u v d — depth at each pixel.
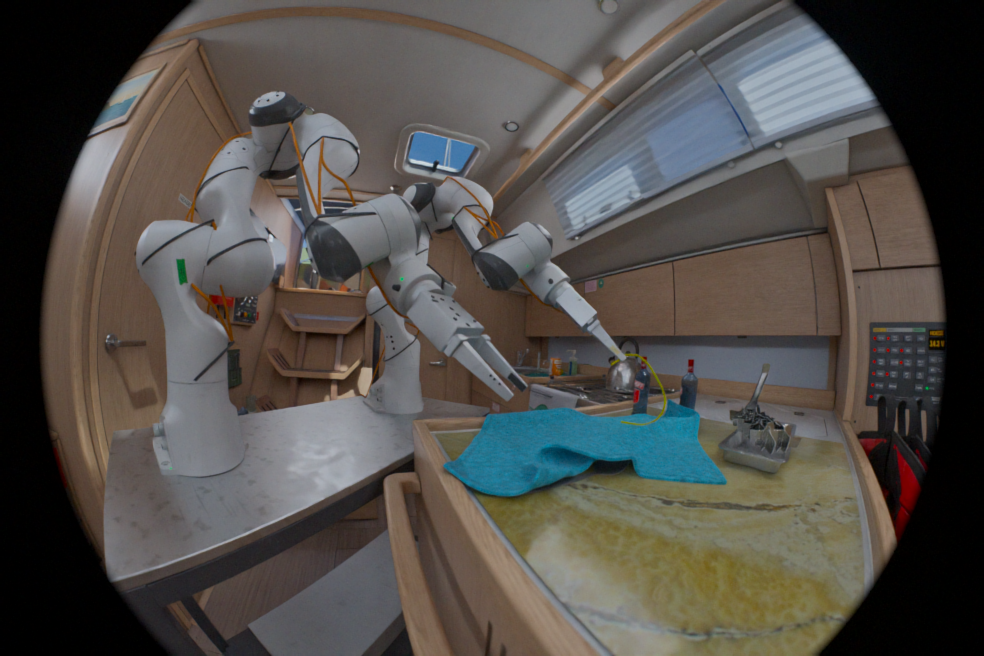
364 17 0.324
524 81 0.626
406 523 0.270
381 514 1.279
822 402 0.426
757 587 0.072
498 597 0.118
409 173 1.197
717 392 0.831
